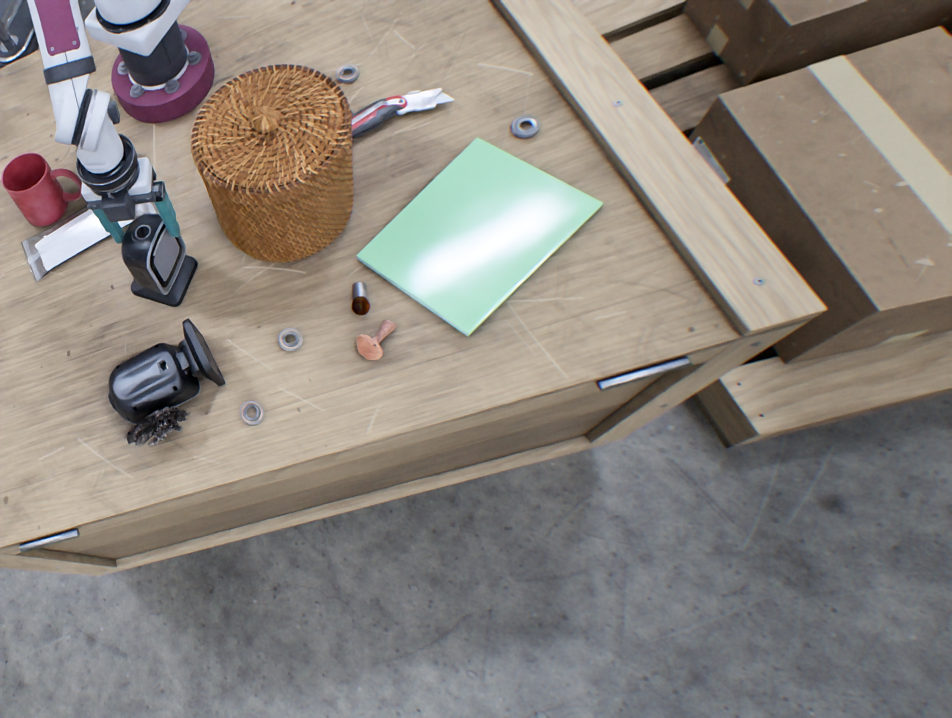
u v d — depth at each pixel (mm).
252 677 1406
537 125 873
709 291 739
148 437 869
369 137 966
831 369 1147
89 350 1009
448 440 1000
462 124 921
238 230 895
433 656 1303
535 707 1219
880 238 982
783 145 1073
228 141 818
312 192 789
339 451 824
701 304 739
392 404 820
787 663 1120
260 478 874
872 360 1131
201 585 1511
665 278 762
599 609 1237
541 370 774
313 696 1353
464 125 919
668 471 1274
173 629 1499
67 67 644
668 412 1308
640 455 1299
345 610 1388
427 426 798
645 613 1210
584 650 1223
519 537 1323
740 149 1123
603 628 1224
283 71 828
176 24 1024
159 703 1453
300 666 1381
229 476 862
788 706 1101
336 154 760
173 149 1089
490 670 1263
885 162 1014
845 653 1099
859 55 1080
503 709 1235
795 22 1207
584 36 884
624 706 1175
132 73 1081
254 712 1381
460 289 830
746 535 1199
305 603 1420
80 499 926
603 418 1102
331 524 1458
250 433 872
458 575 1337
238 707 1395
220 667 1435
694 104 1386
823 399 1136
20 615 1642
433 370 817
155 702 1457
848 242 994
